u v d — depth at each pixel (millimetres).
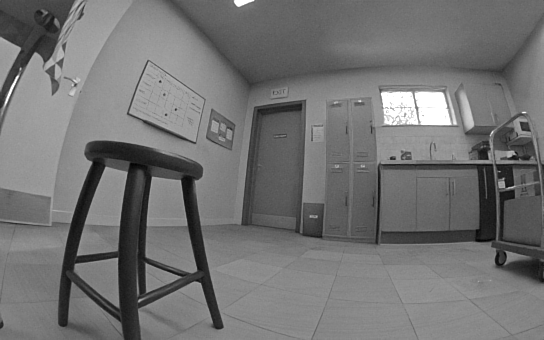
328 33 2252
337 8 1817
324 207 2202
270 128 3445
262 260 1187
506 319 222
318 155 2839
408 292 635
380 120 2570
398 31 1929
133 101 1520
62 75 738
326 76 3056
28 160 582
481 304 364
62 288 213
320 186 2733
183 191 431
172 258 945
